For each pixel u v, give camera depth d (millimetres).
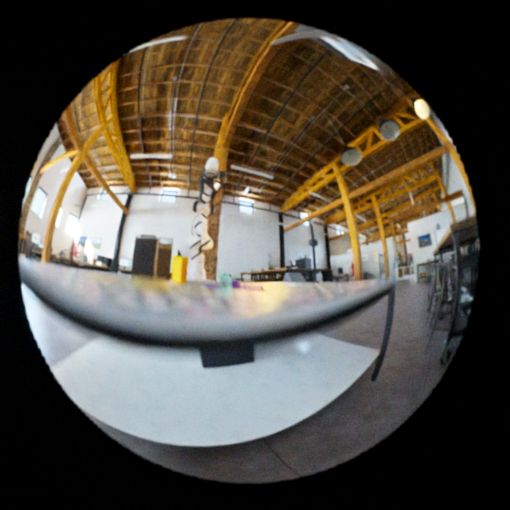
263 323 185
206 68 1412
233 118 1817
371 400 235
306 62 1061
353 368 435
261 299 284
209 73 1616
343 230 11142
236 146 4631
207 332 157
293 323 214
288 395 372
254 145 4600
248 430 192
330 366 527
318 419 280
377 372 396
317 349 764
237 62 1331
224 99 2639
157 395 277
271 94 2471
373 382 373
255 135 4061
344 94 1764
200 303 212
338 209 8501
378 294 373
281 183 6796
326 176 5091
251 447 161
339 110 2471
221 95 2479
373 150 2701
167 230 6042
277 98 2596
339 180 4366
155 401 238
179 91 2004
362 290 301
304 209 8805
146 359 508
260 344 187
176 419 186
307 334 221
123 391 197
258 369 606
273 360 698
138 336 133
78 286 112
